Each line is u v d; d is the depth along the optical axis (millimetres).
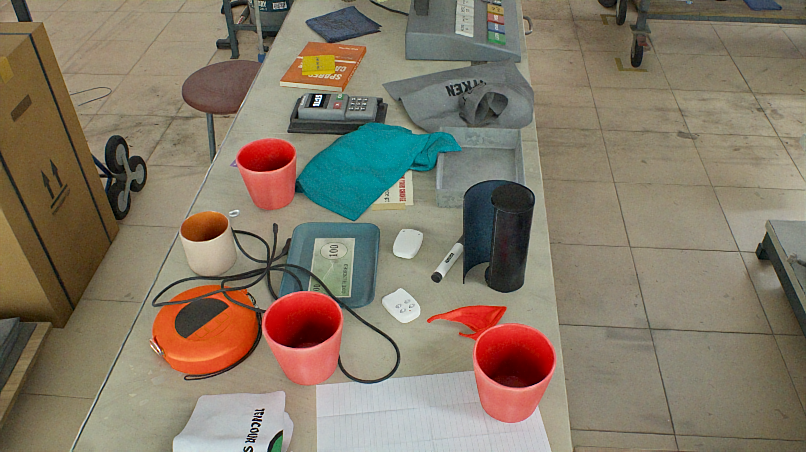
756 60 3722
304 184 1306
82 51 3911
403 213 1259
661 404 2061
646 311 2347
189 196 2866
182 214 2777
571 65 3691
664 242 2611
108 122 3320
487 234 1119
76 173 2361
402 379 978
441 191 1239
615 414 2038
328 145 1430
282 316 978
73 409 2073
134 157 2827
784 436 1968
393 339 1034
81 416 2054
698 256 2550
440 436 907
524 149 1409
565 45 3872
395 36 1815
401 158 1363
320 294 972
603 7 4266
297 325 1002
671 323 2304
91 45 3967
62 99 2254
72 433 2009
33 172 2114
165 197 2864
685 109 3339
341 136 1408
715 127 3215
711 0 3595
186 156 3089
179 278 1138
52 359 2221
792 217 2712
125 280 2494
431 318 1025
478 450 891
